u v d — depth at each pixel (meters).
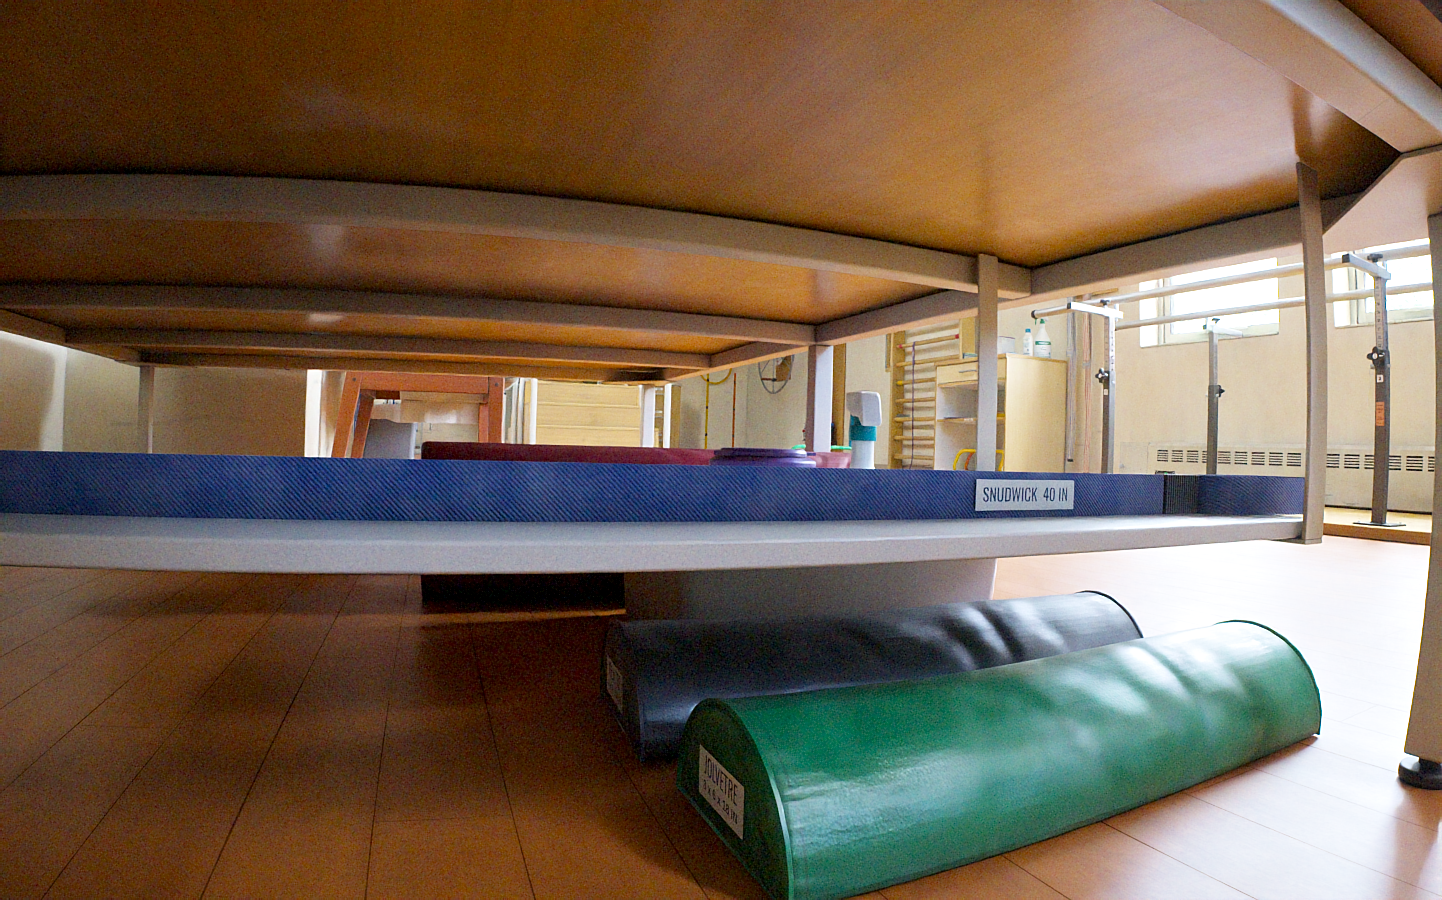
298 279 0.942
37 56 0.305
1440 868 0.291
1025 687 0.435
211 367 1.872
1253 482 0.487
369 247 0.791
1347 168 0.436
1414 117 0.287
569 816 0.408
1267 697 0.479
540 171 0.571
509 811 0.407
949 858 0.352
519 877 0.338
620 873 0.350
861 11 0.336
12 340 1.413
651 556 0.290
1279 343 3.181
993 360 0.774
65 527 0.226
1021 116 0.439
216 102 0.404
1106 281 0.714
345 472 0.307
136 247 0.724
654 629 0.554
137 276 0.866
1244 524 0.423
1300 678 0.503
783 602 0.734
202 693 0.532
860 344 6.826
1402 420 2.619
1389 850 0.320
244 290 0.963
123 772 0.377
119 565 0.219
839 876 0.327
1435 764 0.387
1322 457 0.445
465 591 0.953
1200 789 0.431
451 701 0.584
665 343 1.600
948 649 0.595
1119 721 0.425
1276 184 0.489
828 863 0.327
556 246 0.807
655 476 0.358
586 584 0.997
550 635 0.820
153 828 0.324
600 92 0.433
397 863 0.337
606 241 0.660
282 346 1.425
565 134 0.498
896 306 1.065
